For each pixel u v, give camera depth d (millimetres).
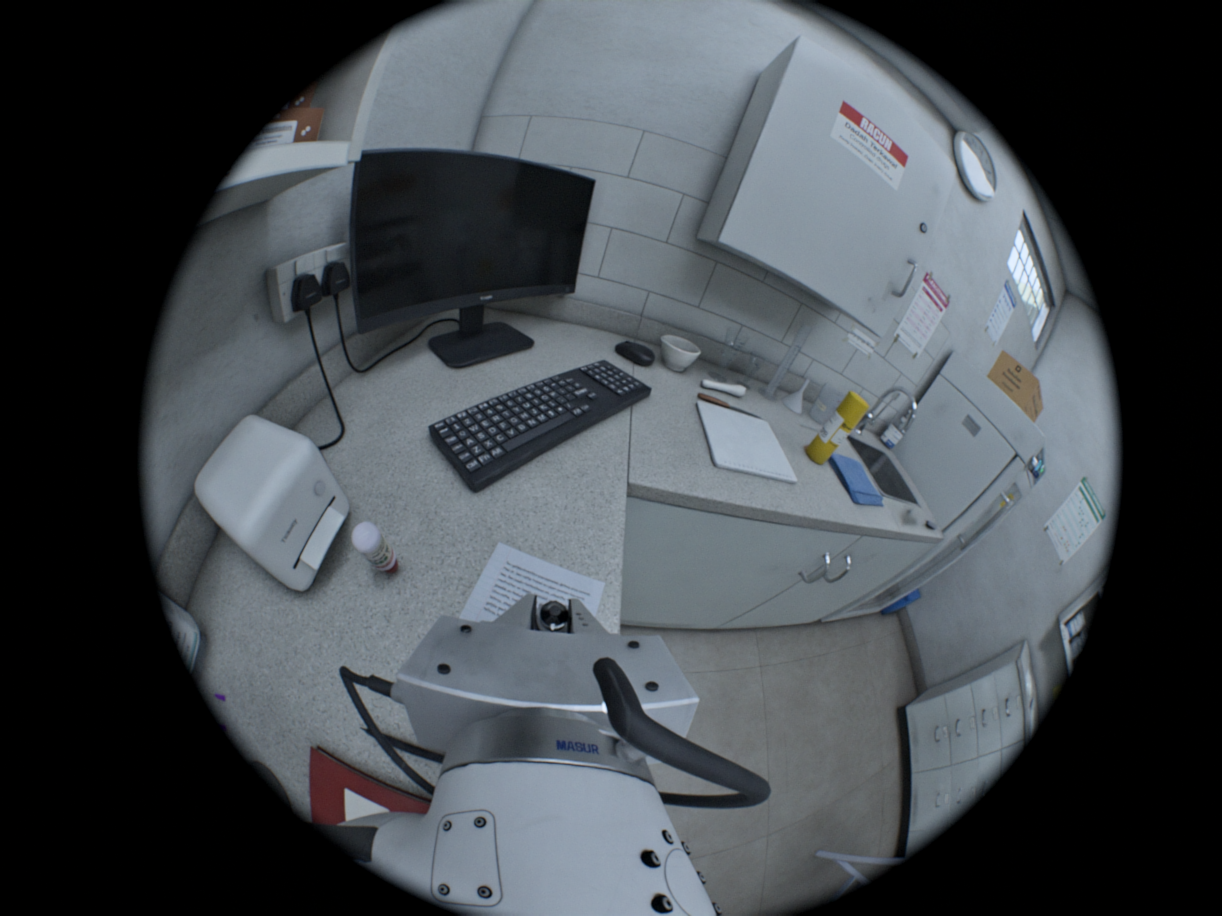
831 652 1128
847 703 894
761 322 781
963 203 274
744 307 755
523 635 131
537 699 85
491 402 417
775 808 491
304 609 146
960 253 417
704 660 1025
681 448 509
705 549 556
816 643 1161
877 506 590
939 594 1103
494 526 307
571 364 615
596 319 789
